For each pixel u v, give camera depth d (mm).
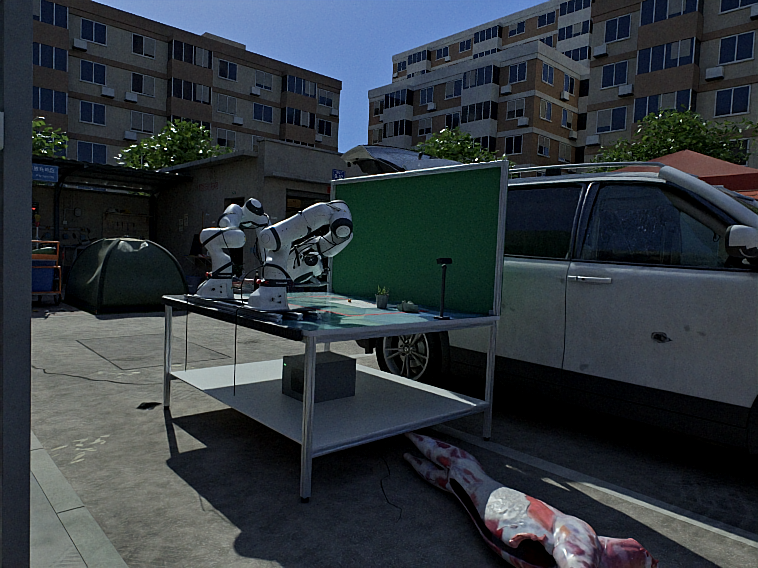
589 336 2918
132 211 13404
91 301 7950
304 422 2186
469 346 3521
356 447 2849
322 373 2855
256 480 2392
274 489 2311
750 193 8936
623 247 4082
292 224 2495
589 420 3517
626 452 2951
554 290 3051
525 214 4802
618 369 2803
